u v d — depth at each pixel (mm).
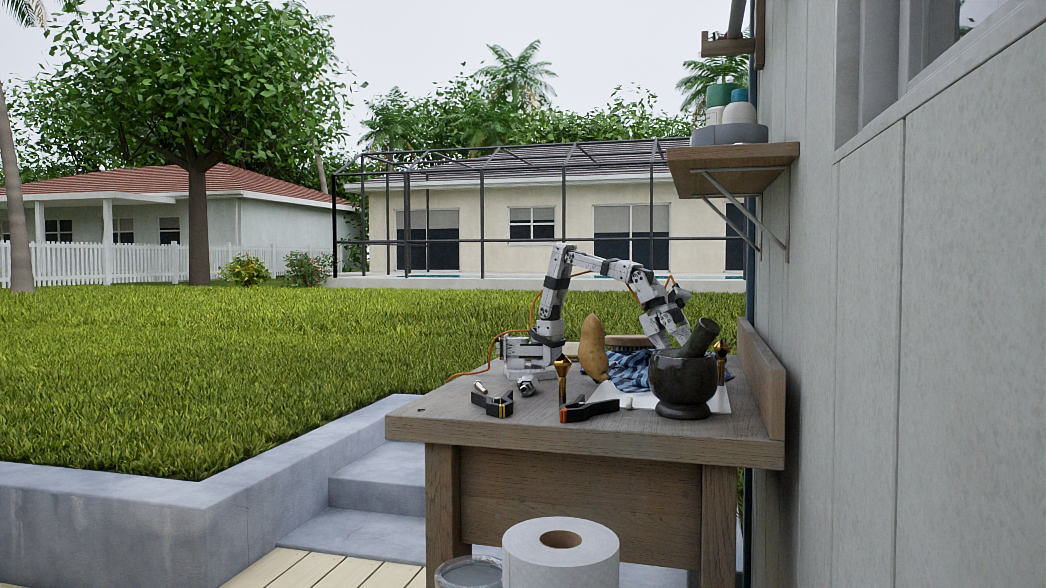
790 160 894
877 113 608
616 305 9096
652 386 943
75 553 2156
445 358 4877
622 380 1150
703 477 874
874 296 486
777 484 1058
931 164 369
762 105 1371
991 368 291
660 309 1110
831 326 641
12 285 13224
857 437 533
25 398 3468
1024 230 263
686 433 854
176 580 2054
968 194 318
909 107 409
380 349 5041
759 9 1329
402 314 7888
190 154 18270
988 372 294
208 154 18172
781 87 1053
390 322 6995
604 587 651
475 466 993
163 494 2127
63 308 9179
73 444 2597
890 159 448
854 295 548
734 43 1354
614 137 31002
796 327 870
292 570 2171
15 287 13203
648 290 1109
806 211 797
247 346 5371
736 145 873
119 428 2870
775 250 1115
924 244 379
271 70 17605
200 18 17597
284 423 2967
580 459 949
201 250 18587
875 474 479
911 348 401
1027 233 260
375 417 3144
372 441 3048
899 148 428
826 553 656
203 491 2154
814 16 753
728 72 32821
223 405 3321
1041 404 249
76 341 5820
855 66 627
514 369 1254
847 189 578
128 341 5712
